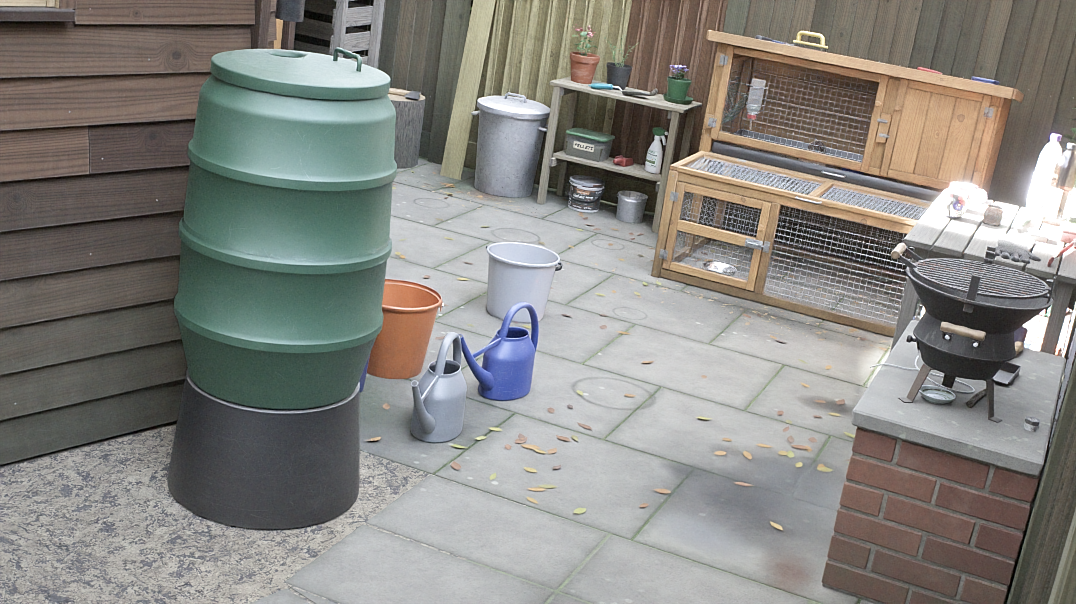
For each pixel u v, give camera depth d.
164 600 3.093
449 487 3.823
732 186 5.818
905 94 5.862
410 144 7.270
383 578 3.314
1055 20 6.145
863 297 5.729
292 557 3.350
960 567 3.423
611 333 5.251
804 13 6.568
